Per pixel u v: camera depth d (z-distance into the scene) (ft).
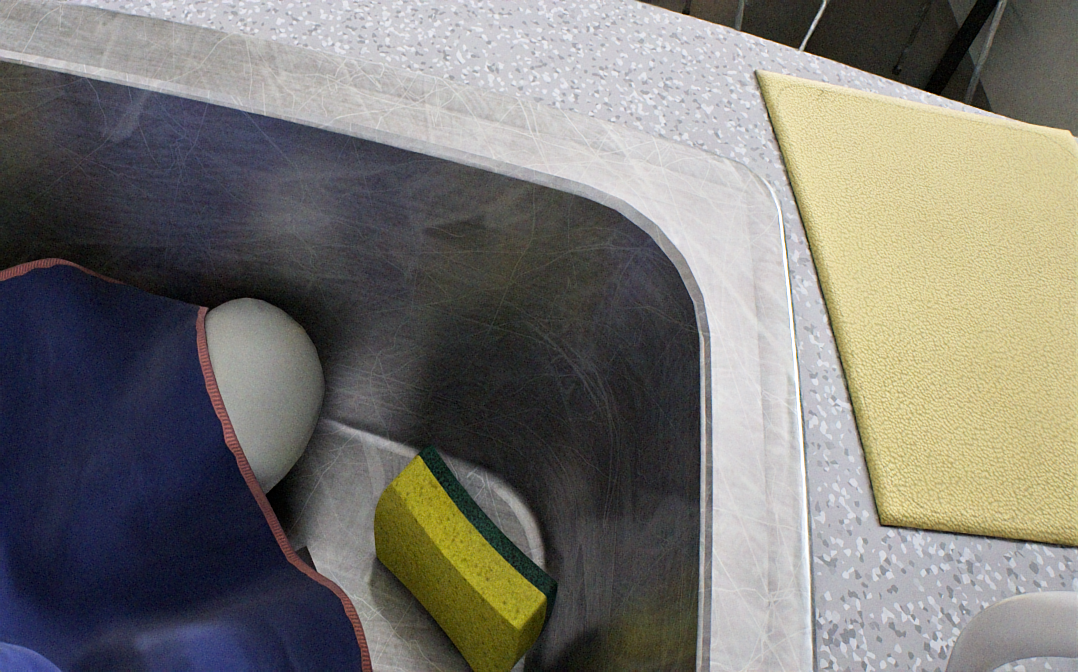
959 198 1.006
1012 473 0.783
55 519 1.205
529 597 1.083
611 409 1.128
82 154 1.254
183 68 1.135
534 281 1.130
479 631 1.160
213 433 1.160
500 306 1.182
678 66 1.148
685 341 0.934
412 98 1.093
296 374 1.206
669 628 0.789
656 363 1.011
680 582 0.792
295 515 1.404
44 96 1.199
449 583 1.168
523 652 1.128
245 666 1.020
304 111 1.084
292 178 1.153
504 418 1.335
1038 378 0.847
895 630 0.705
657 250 0.976
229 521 1.223
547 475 1.324
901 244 0.961
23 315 1.316
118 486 1.179
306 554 1.288
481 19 1.200
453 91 1.093
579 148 1.042
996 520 0.755
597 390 1.154
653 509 0.922
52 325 1.299
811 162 1.040
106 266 1.414
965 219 0.985
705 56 1.162
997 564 0.733
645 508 0.950
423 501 1.171
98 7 1.216
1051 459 0.790
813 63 1.162
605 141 1.044
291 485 1.433
